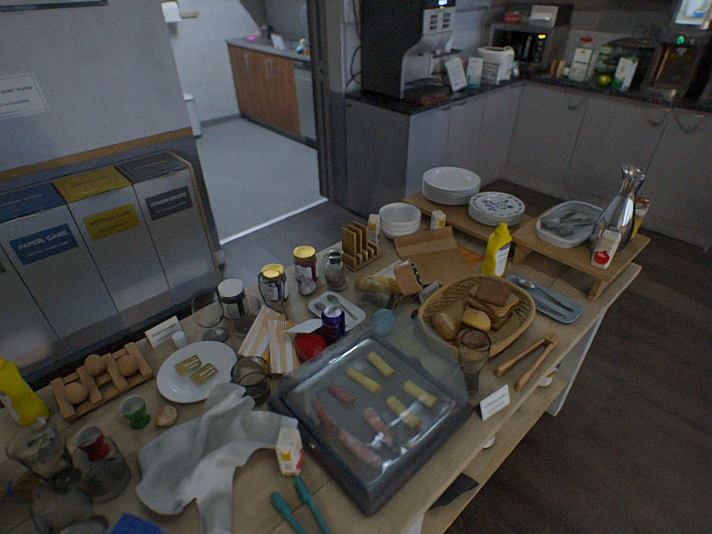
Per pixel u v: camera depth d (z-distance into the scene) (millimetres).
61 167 1916
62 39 1725
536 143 3321
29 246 1704
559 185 3382
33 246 1713
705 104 2502
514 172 3631
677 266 2663
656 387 1916
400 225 1425
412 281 1141
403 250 1445
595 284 1199
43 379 1995
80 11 1725
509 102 3196
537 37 3174
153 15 1903
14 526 753
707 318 2277
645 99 2665
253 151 4376
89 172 1953
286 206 3380
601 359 2054
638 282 2536
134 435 896
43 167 1861
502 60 2944
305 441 846
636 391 1900
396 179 2805
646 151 2787
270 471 829
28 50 1669
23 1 1592
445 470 827
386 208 1528
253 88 4738
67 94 1815
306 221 3181
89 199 1741
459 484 1303
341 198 3340
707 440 1703
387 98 2696
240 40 4690
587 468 1616
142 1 1852
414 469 800
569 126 3084
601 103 2868
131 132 2050
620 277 1319
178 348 1098
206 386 989
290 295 1267
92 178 1886
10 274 1702
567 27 3253
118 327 2126
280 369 993
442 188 1536
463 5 3250
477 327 1061
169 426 913
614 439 1711
